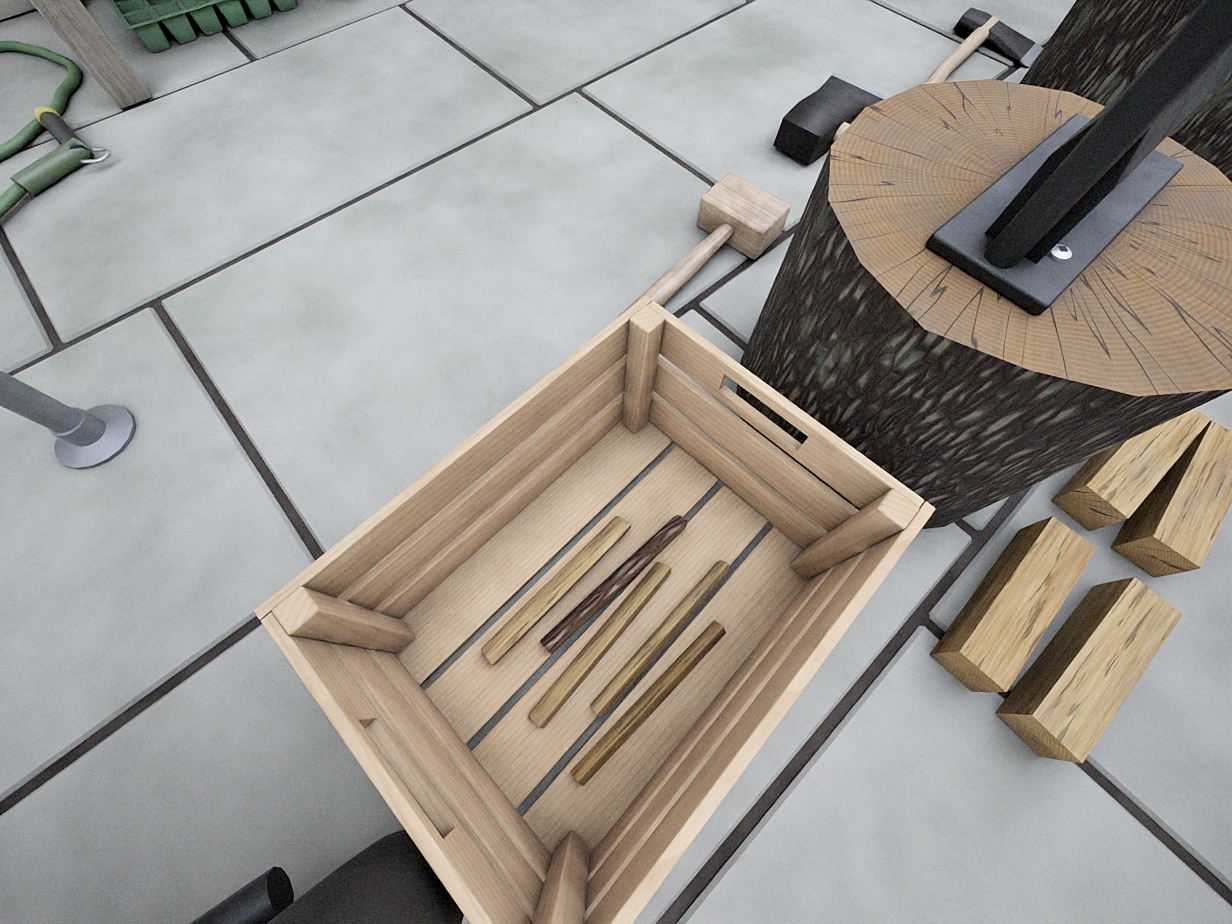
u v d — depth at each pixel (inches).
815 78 38.50
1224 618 21.52
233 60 38.89
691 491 23.29
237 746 19.20
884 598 21.78
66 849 17.80
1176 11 25.39
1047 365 12.72
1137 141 10.77
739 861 17.78
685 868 17.71
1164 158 15.52
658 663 20.11
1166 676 20.51
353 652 16.21
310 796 18.53
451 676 19.85
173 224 31.17
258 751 19.14
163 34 38.67
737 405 18.21
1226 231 14.85
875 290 14.11
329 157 34.02
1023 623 19.49
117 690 19.98
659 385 21.42
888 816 18.38
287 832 18.06
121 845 17.87
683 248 30.67
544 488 22.86
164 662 20.43
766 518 22.43
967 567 22.51
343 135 35.04
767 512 21.98
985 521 23.28
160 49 39.16
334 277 29.44
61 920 16.98
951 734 19.53
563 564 21.79
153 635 20.87
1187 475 22.25
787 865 17.74
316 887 10.18
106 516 23.06
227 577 21.92
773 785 18.96
